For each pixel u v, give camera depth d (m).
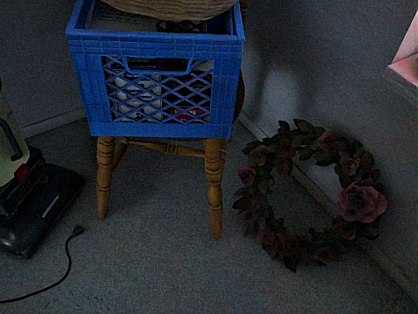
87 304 1.105
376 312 1.141
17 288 1.123
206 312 1.111
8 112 1.019
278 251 1.222
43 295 1.114
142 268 1.186
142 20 0.871
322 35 1.082
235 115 1.002
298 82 1.244
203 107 0.862
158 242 1.247
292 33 1.181
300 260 1.236
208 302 1.130
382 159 1.071
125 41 0.722
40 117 1.488
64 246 1.218
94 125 0.888
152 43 0.727
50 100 1.463
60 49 1.348
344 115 1.129
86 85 0.802
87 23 1.339
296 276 1.199
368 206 1.056
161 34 0.719
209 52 0.746
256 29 1.322
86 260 1.192
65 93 1.479
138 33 0.716
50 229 1.224
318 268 1.221
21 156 1.051
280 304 1.139
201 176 1.434
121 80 0.806
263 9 1.251
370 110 1.041
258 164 1.215
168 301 1.125
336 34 1.039
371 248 1.239
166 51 0.746
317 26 1.085
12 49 1.254
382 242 1.201
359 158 1.081
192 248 1.240
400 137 0.992
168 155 1.491
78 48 0.734
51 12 1.245
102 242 1.235
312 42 1.124
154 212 1.319
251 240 1.272
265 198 1.255
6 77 1.306
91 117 0.871
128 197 1.353
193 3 0.700
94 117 0.871
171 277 1.173
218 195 1.133
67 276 1.155
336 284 1.190
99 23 0.830
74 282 1.144
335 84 1.112
